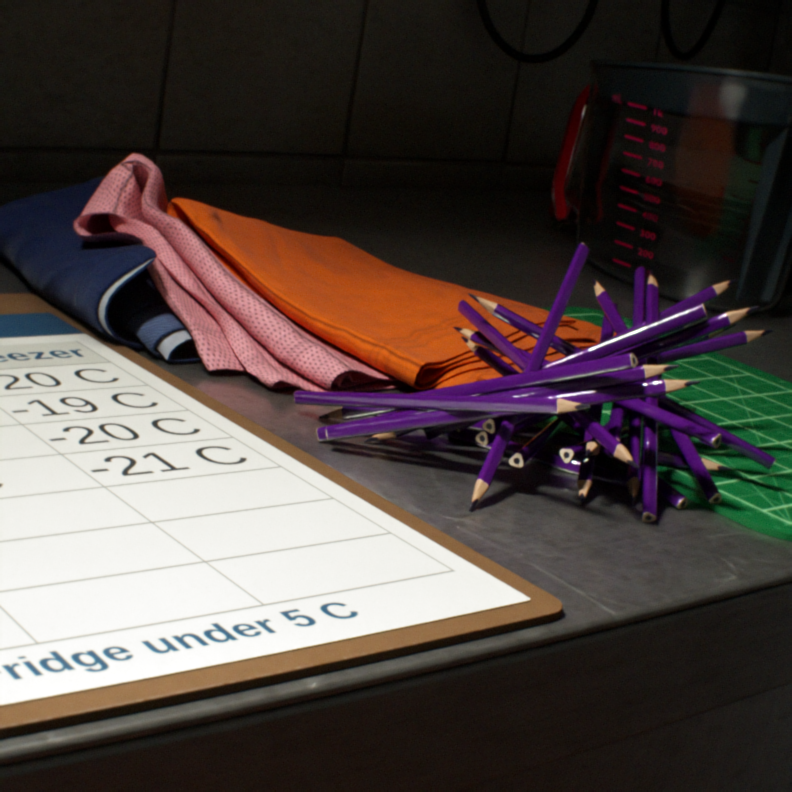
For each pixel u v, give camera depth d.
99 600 0.378
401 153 1.106
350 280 0.690
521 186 1.192
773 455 0.592
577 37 1.103
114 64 0.937
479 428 0.569
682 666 0.456
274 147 1.035
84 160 0.947
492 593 0.421
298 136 1.044
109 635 0.361
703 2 1.257
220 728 0.345
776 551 0.496
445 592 0.417
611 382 0.500
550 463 0.543
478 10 1.107
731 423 0.627
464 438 0.556
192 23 0.962
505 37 1.132
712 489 0.524
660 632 0.443
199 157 1.000
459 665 0.393
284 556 0.424
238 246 0.647
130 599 0.382
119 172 0.643
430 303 0.675
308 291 0.647
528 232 1.005
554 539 0.477
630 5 1.204
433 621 0.398
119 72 0.941
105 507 0.437
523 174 1.189
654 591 0.448
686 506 0.526
